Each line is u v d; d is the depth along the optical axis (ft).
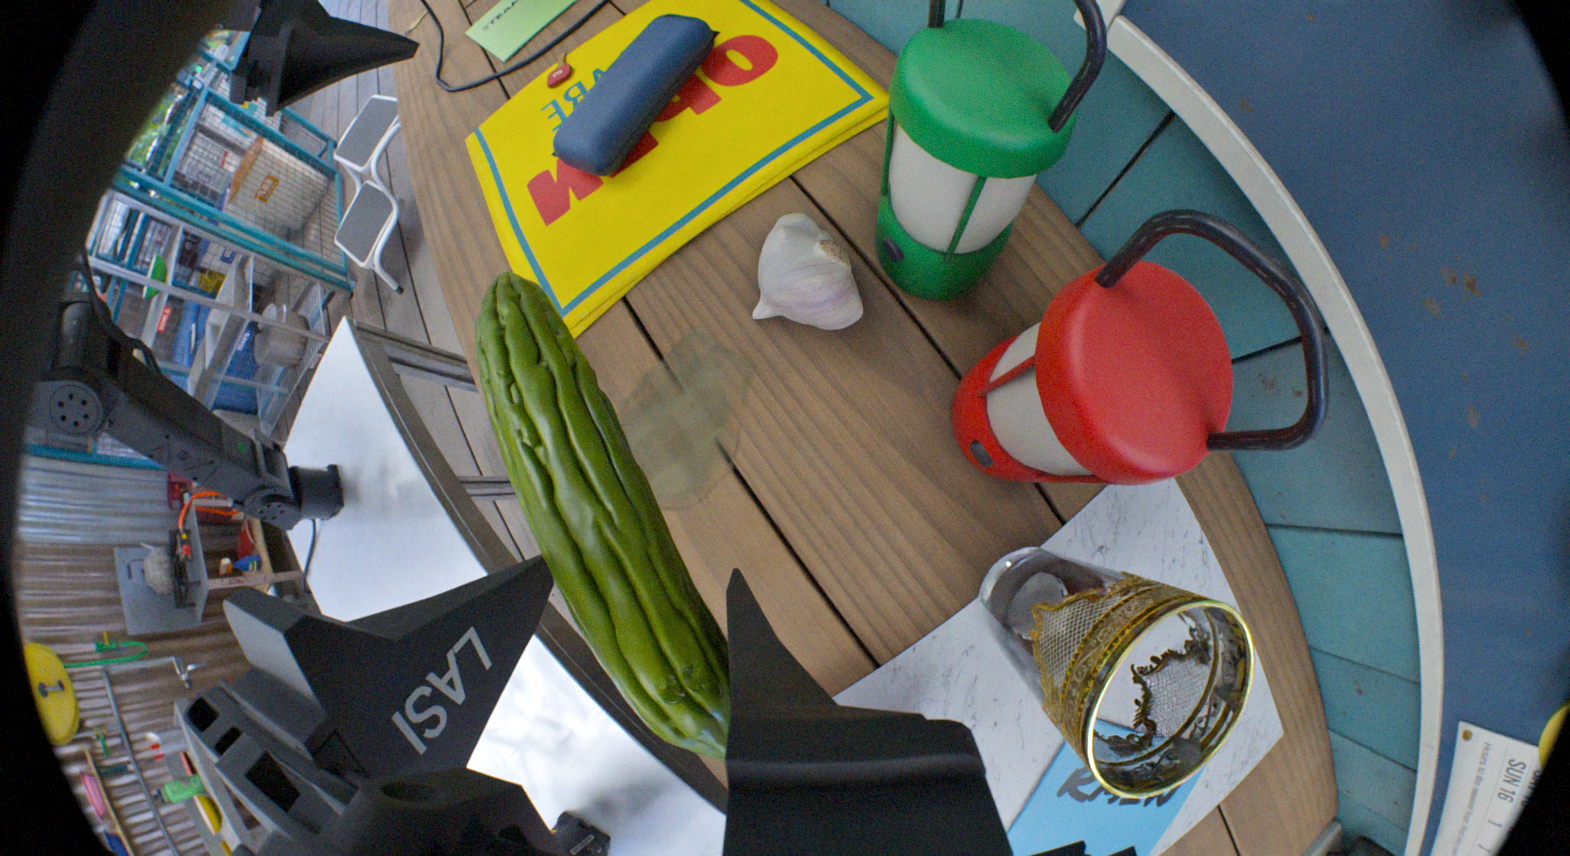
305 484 1.070
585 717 1.056
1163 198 0.628
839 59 0.979
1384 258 0.259
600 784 1.026
